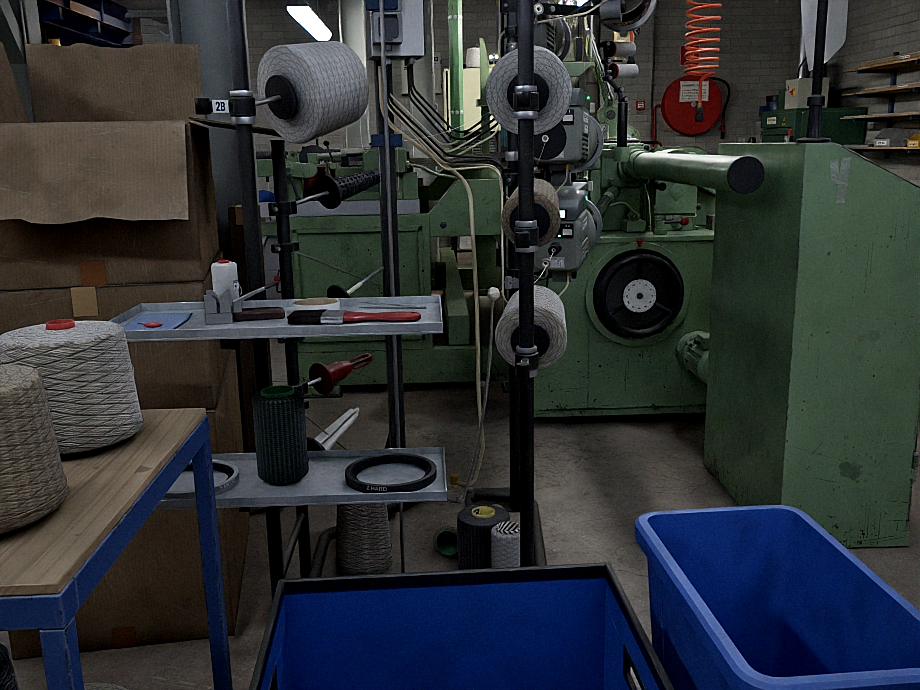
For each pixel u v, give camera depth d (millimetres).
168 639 1970
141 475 1073
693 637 1087
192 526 1922
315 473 1614
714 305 2817
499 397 3826
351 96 1686
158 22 8824
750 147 2464
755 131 8787
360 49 7093
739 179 2174
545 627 1347
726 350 2714
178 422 1278
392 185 2473
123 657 1922
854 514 2329
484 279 6382
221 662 1426
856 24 7683
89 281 1785
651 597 1271
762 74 9137
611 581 1289
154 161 1716
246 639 1982
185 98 2286
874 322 2210
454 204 3738
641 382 3331
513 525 2165
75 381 1109
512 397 2546
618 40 4945
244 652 1931
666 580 1128
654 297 3213
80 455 1148
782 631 1314
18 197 1648
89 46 2221
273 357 4645
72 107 2233
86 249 1771
